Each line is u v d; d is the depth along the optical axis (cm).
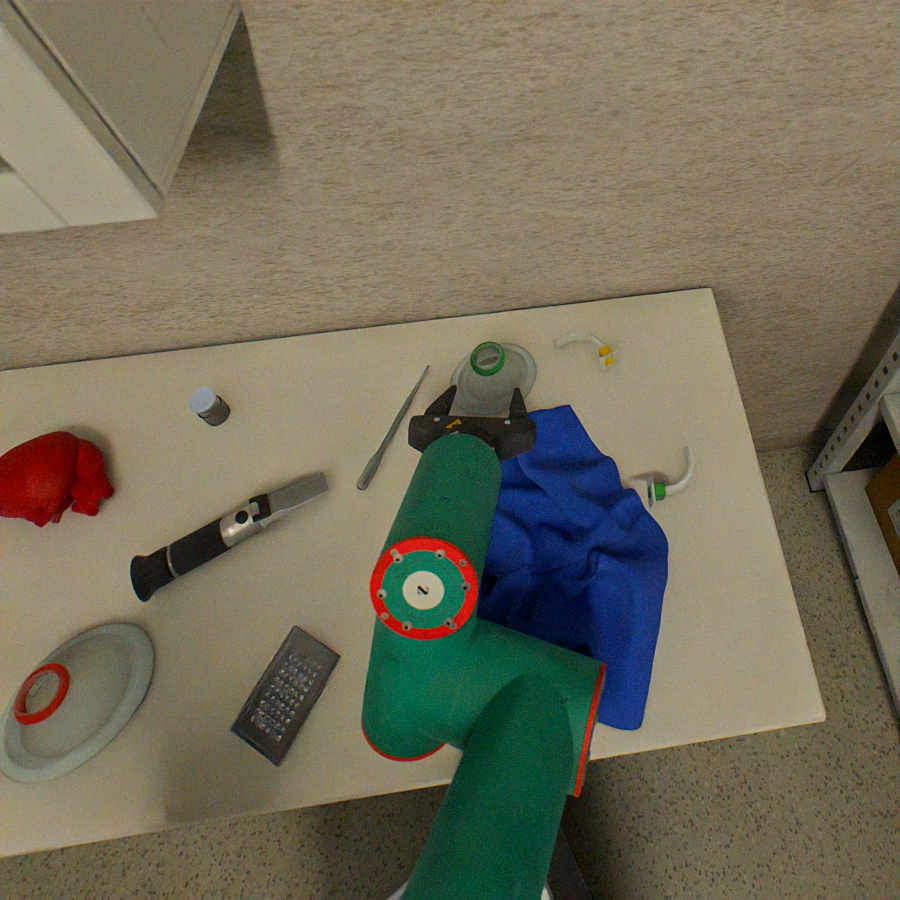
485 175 72.2
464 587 49.1
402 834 110.6
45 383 86.3
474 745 45.9
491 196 74.9
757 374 119.7
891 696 121.3
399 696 50.7
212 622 68.7
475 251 82.1
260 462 79.2
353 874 107.6
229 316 85.9
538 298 91.9
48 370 87.4
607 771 115.3
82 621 68.9
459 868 37.5
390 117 64.5
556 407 82.3
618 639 66.0
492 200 75.4
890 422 105.4
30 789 60.5
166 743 62.4
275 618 68.8
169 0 43.3
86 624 68.8
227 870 108.2
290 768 61.1
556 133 68.9
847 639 127.1
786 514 141.7
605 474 76.2
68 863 109.0
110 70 36.7
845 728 118.5
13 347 85.1
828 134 74.2
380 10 55.7
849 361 120.5
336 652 66.8
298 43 57.1
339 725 63.1
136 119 38.6
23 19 31.2
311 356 88.1
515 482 76.6
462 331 90.2
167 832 111.2
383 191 72.1
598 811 112.0
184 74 44.2
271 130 63.8
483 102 64.5
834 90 69.2
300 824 111.6
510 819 40.6
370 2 55.0
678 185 77.5
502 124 67.0
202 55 46.8
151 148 39.8
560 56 61.6
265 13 54.6
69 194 37.4
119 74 37.5
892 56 66.7
